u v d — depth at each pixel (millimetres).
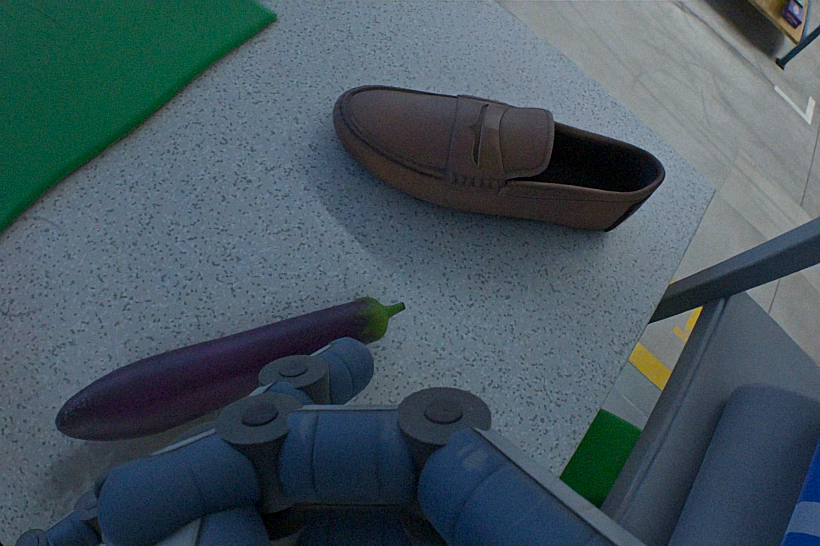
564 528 51
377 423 75
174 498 62
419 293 345
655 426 388
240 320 307
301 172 358
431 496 66
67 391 264
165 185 328
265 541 70
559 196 347
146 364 248
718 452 345
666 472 361
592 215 368
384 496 73
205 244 320
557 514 54
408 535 79
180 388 245
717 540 292
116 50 354
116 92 340
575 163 413
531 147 328
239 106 366
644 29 2036
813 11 2884
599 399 349
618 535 51
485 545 55
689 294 482
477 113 337
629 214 371
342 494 72
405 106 347
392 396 313
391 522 81
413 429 73
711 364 411
